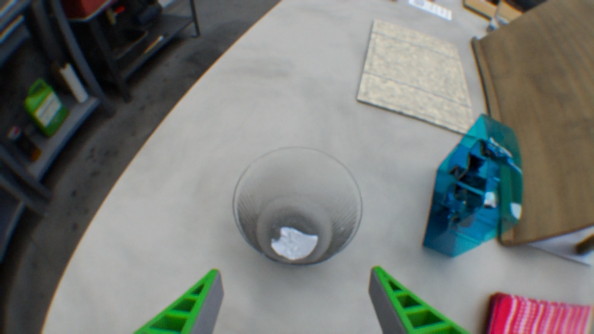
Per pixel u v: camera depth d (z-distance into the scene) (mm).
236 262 212
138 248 208
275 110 309
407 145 292
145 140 1214
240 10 2003
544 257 215
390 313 98
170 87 1434
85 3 796
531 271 207
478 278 207
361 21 453
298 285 204
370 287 130
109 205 228
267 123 297
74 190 1022
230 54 369
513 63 339
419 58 391
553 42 267
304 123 300
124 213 225
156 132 282
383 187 260
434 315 88
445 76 371
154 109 1332
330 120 305
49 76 1120
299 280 207
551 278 198
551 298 184
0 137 840
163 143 274
